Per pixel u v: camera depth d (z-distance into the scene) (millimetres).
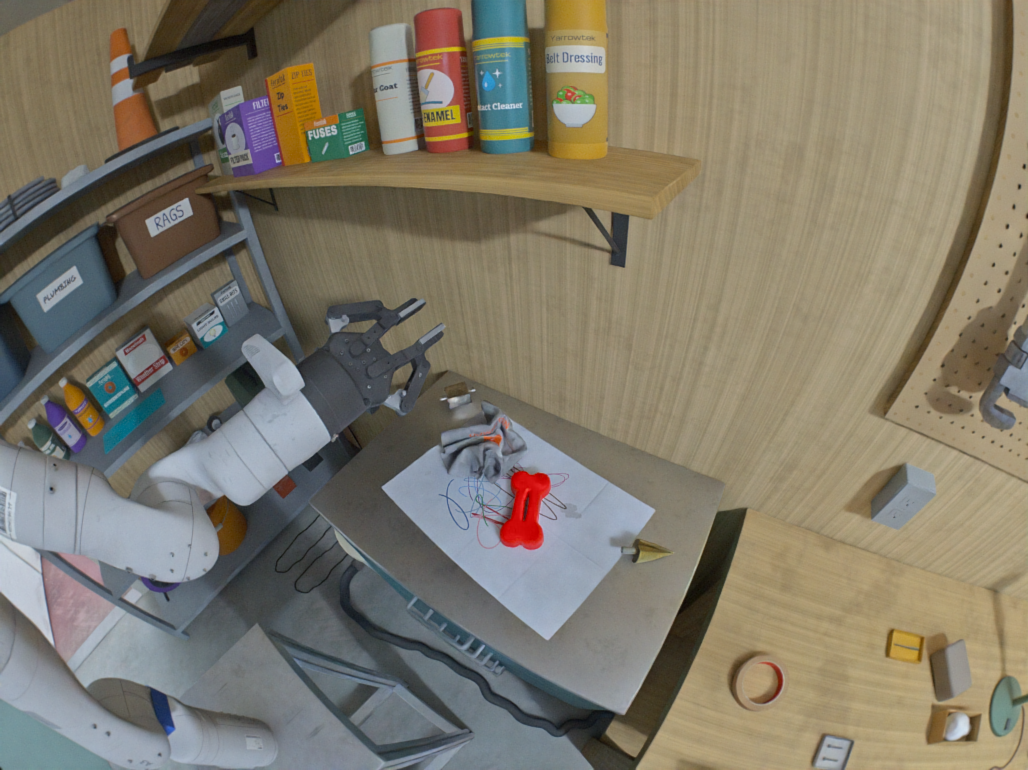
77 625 845
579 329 674
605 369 694
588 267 590
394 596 1365
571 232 569
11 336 465
